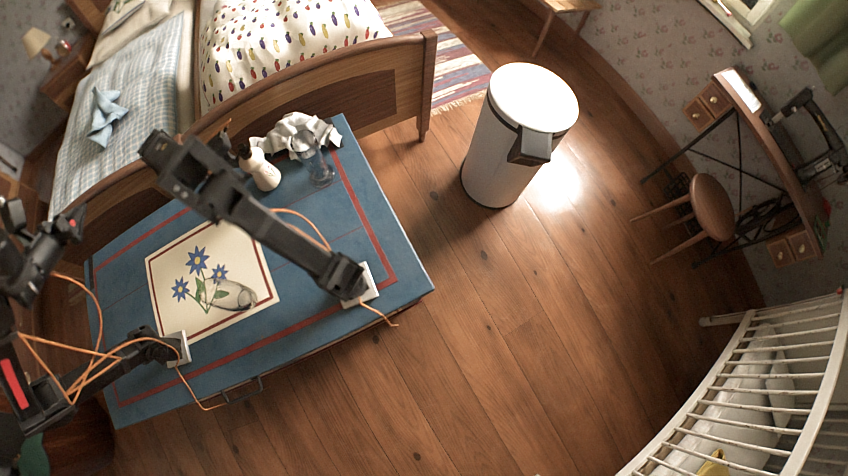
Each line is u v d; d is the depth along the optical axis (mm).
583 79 1729
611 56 1623
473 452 978
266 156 772
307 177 752
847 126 448
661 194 1450
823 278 710
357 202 735
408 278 677
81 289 1039
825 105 527
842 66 329
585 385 1084
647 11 1208
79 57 988
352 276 591
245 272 653
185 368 553
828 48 389
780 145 702
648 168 1507
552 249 1298
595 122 1594
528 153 793
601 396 1065
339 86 881
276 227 440
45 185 1245
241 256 666
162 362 479
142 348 422
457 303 1196
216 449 886
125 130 781
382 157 1416
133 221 788
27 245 190
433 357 1114
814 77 532
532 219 1344
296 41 764
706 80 1102
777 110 784
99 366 327
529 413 1041
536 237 1314
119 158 738
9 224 159
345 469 924
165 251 652
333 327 628
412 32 1776
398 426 1008
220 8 1091
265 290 643
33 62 835
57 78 938
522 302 1208
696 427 625
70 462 459
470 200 1360
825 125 487
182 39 1097
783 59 645
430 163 1418
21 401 139
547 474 939
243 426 945
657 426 998
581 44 1779
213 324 601
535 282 1241
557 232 1328
